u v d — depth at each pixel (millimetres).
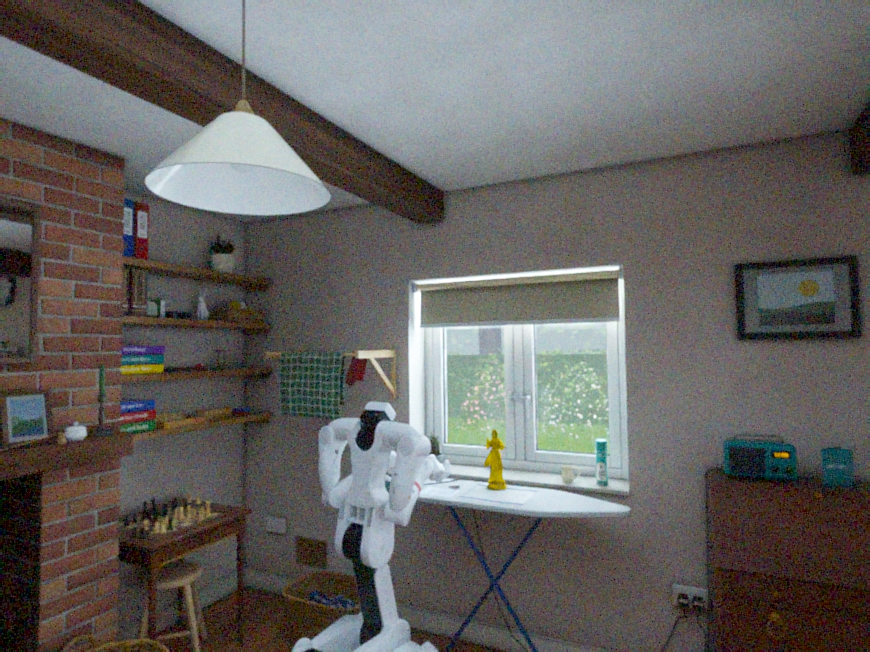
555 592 2693
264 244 3642
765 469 2179
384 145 2345
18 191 2061
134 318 2699
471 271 2962
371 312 3241
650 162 2573
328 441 2321
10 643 2160
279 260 3578
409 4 1387
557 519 2703
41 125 2095
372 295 3242
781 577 1879
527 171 2717
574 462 2875
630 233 2600
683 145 2390
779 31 1528
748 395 2357
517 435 3015
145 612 2606
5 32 1206
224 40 1537
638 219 2587
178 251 3225
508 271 2867
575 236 2717
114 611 2346
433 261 3068
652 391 2530
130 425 2671
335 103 1939
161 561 2453
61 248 2196
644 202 2578
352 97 1895
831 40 1577
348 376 3054
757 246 2363
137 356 2712
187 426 2963
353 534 2140
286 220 3564
